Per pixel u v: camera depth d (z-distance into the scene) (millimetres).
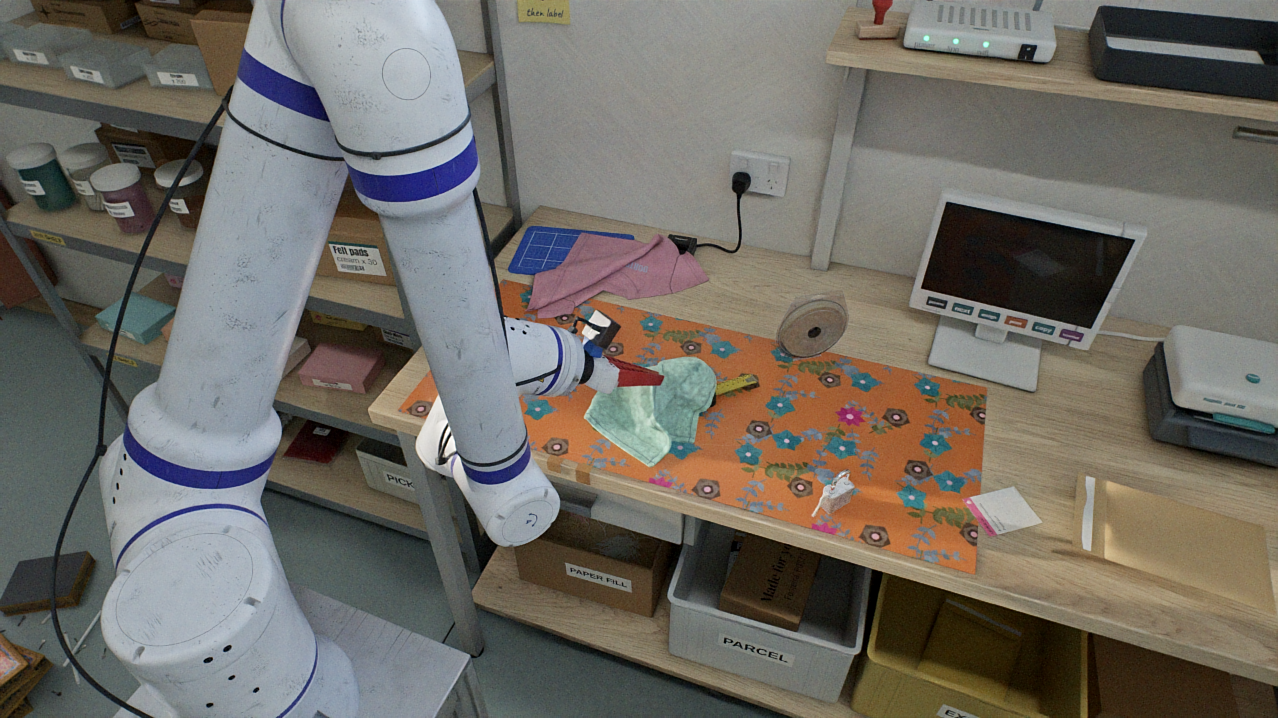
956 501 1213
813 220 1629
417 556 2215
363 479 2263
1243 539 1088
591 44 1552
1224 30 1133
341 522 2303
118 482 885
